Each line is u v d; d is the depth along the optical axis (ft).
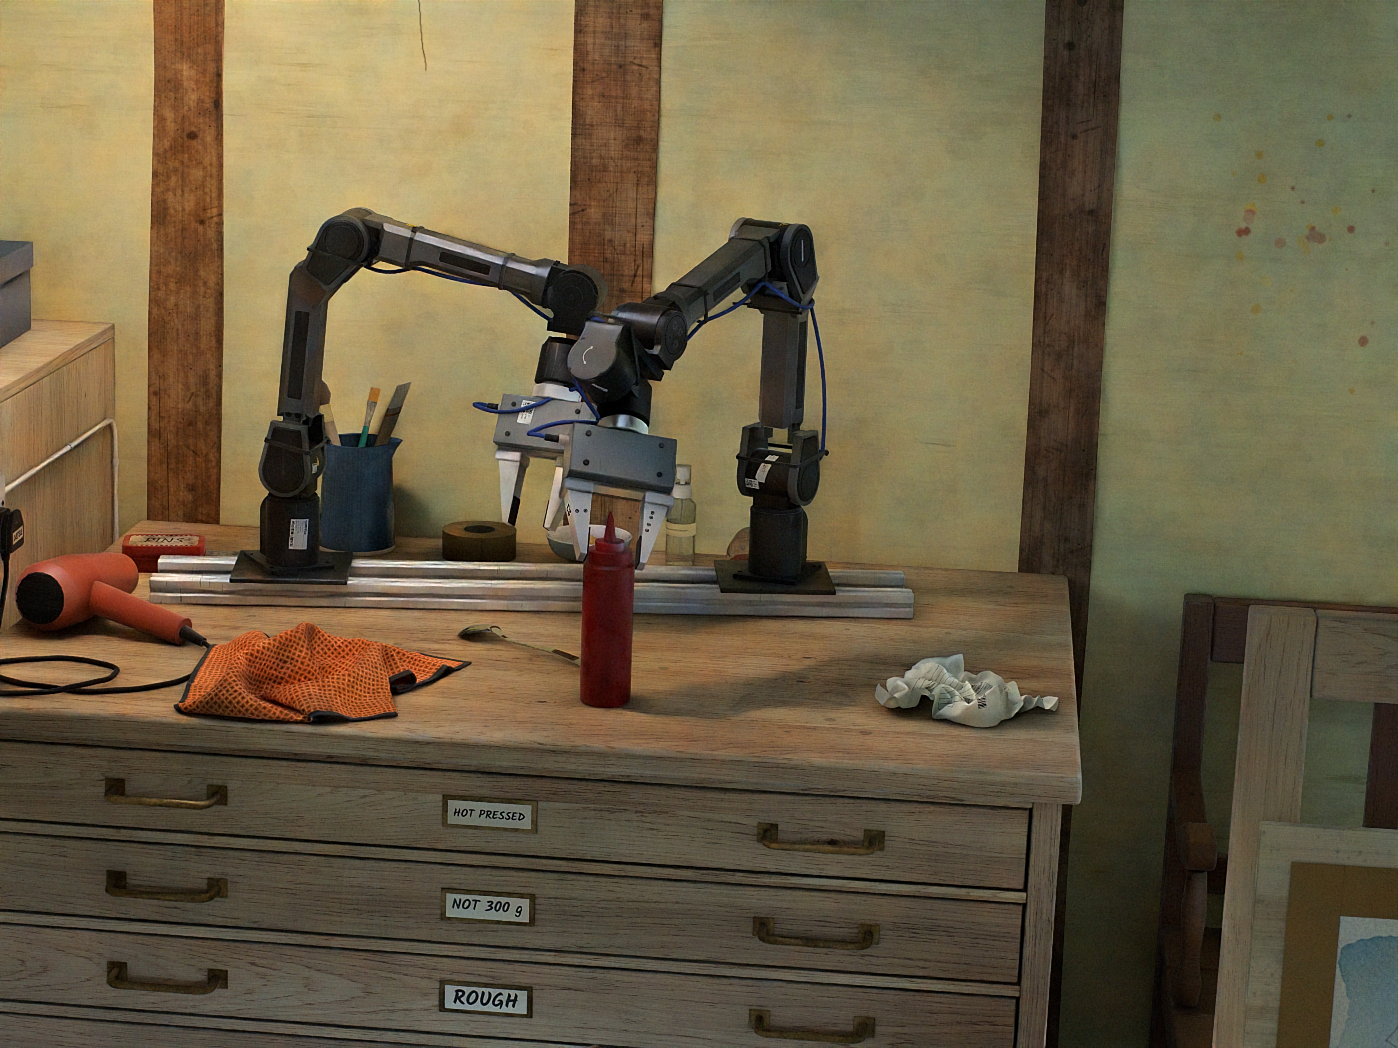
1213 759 12.747
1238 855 6.875
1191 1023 11.662
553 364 11.371
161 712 10.292
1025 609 12.037
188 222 12.633
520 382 12.674
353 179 12.545
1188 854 11.561
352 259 11.368
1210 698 12.687
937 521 12.630
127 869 10.453
